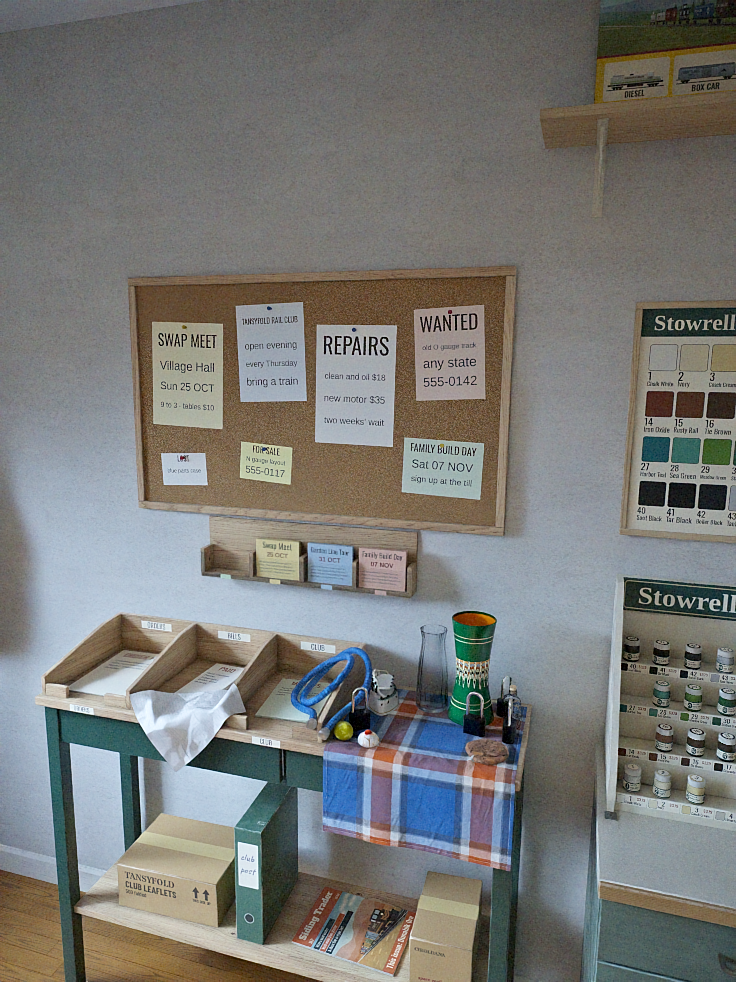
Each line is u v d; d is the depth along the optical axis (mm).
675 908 1259
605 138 1504
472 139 1640
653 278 1576
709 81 1404
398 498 1825
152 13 1817
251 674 1824
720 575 1637
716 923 1243
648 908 1274
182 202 1879
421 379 1755
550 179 1605
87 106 1915
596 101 1467
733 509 1595
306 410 1860
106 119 1904
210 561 2005
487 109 1620
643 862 1350
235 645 2015
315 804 2068
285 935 1853
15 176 2017
